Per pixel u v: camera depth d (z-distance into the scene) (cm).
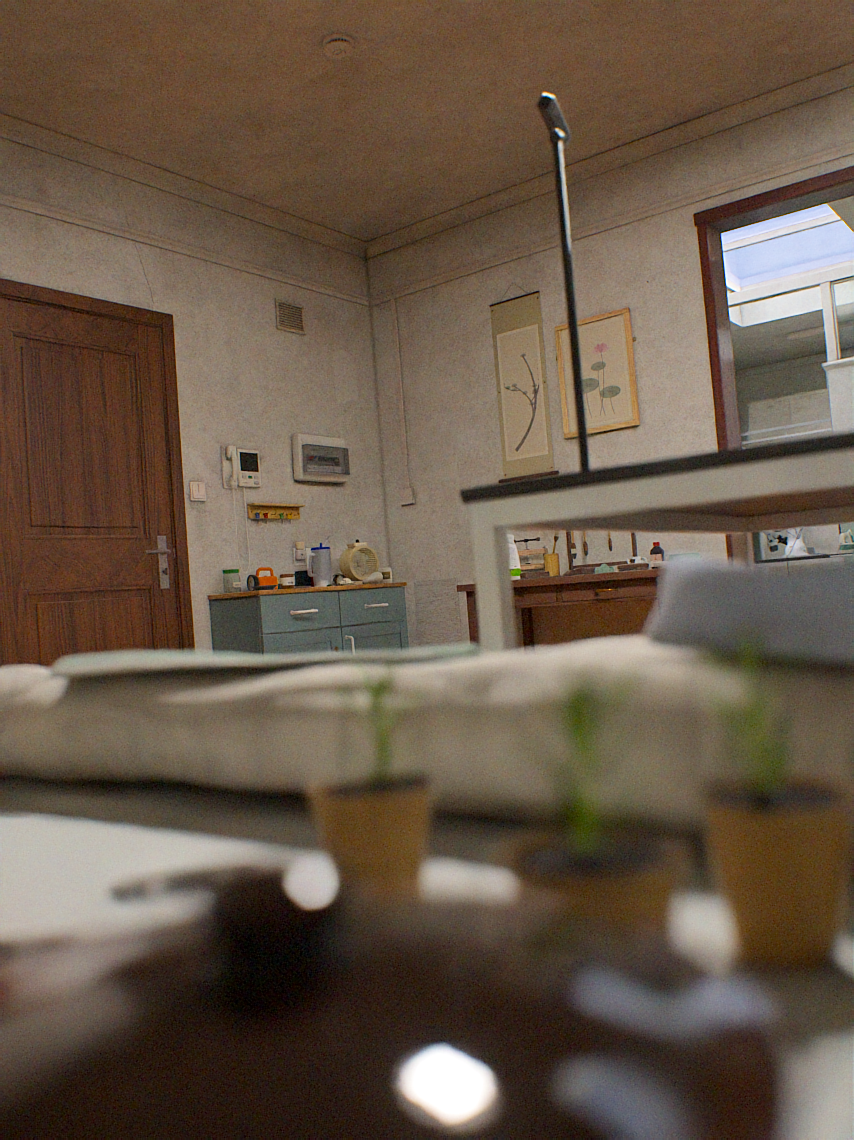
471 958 23.4
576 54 353.1
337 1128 17.0
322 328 506.7
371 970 22.2
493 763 71.9
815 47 356.4
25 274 371.3
